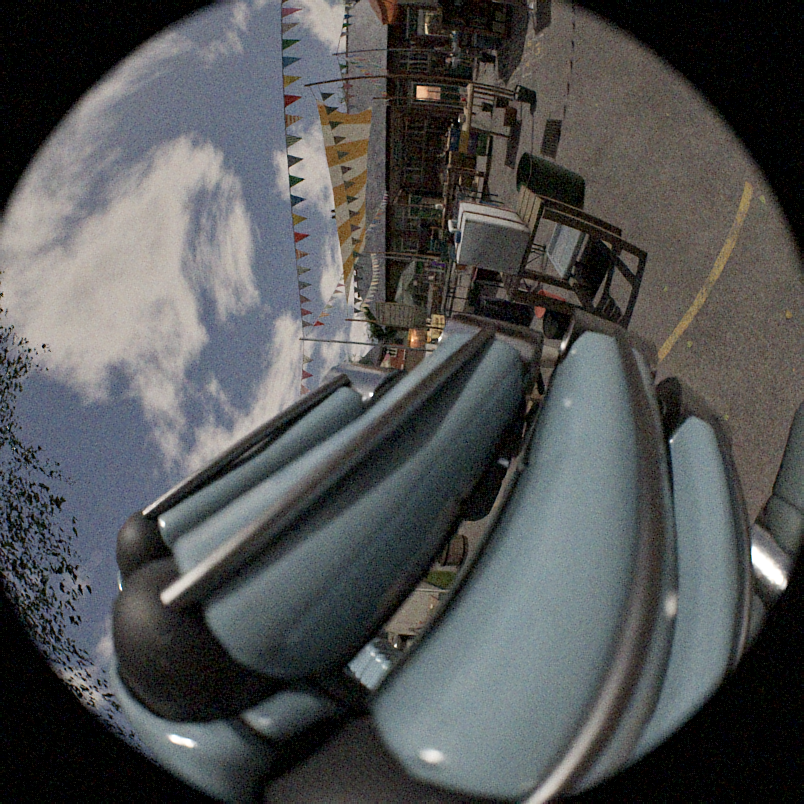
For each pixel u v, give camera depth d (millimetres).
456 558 3513
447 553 3515
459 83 4897
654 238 729
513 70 1587
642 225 790
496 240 1050
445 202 4751
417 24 2477
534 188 1359
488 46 1654
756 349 265
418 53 3943
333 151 2825
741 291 293
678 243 577
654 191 607
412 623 3609
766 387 226
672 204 524
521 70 1388
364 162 4004
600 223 998
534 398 1958
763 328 217
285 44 869
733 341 379
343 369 53
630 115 457
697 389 586
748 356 309
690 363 626
